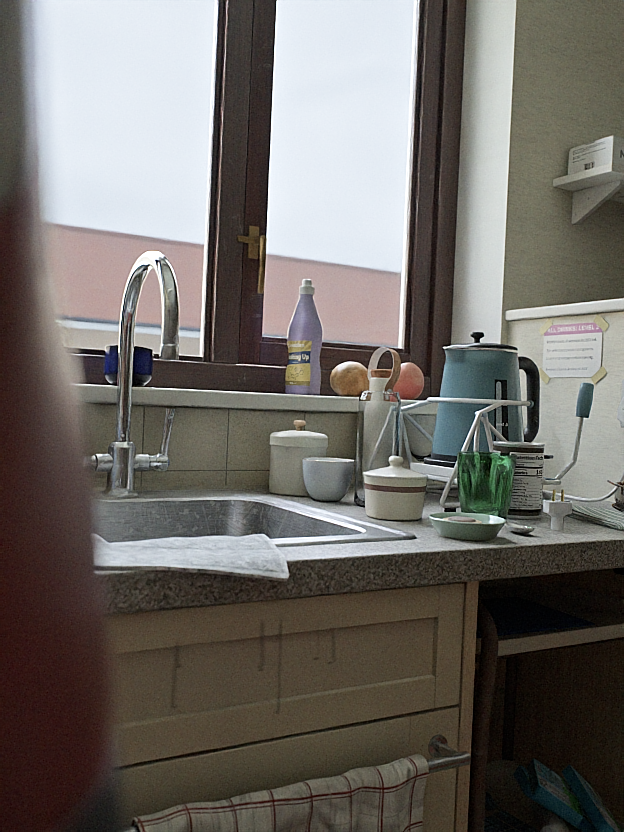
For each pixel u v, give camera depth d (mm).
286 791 789
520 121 1762
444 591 936
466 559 931
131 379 1256
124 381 1249
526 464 1205
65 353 155
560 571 1006
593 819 1264
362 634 892
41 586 124
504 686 1697
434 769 877
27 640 119
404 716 916
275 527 1233
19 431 121
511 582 1540
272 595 810
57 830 121
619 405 1438
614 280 1922
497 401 1328
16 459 119
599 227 1892
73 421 150
